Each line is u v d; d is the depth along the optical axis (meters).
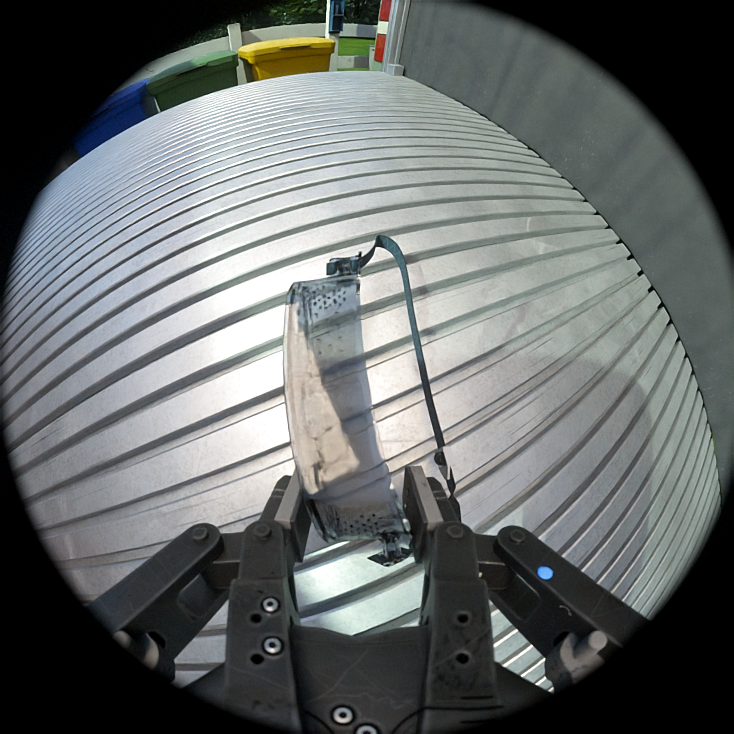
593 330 0.198
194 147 0.247
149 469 0.121
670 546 0.128
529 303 0.195
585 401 0.171
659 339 0.236
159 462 0.124
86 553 0.085
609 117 0.177
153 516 0.111
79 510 0.096
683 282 0.206
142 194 0.204
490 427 0.156
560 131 0.273
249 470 0.142
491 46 0.240
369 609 0.111
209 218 0.197
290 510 0.073
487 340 0.177
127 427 0.126
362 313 0.183
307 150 0.242
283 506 0.074
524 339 0.196
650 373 0.195
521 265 0.226
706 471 0.164
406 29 0.336
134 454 0.128
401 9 0.270
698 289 0.183
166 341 0.150
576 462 0.153
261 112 0.293
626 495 0.146
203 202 0.202
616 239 0.281
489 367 0.170
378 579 0.120
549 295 0.202
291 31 0.859
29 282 0.145
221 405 0.142
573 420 0.164
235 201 0.201
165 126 0.288
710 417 0.190
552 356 0.180
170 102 0.683
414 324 0.148
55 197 0.211
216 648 0.084
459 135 0.308
